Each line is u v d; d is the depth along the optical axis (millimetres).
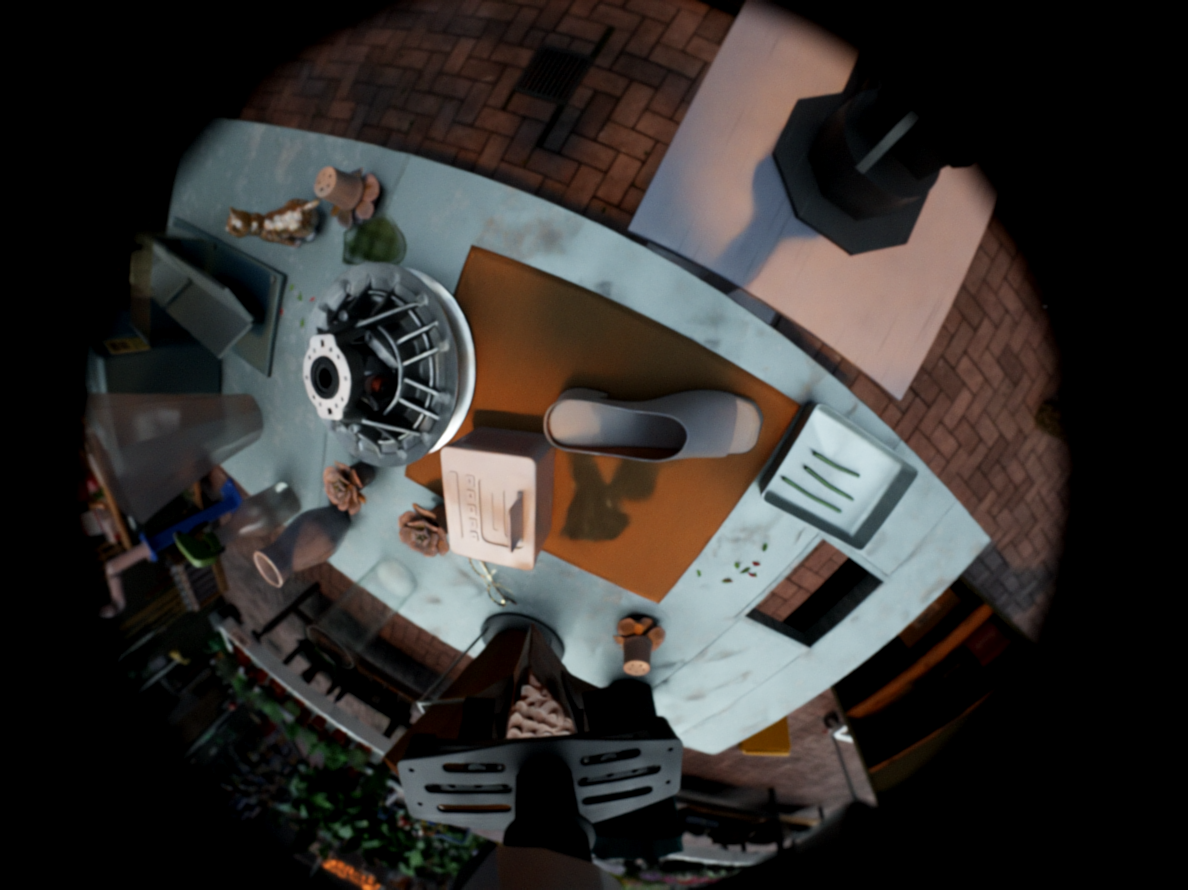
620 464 425
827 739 1883
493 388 421
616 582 494
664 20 696
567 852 83
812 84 222
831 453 364
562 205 1059
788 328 1067
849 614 443
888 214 252
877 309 306
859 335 323
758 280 330
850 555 407
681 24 693
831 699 1700
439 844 2589
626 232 1060
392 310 336
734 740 619
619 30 741
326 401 328
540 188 1045
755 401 366
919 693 1011
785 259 314
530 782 120
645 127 895
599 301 361
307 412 497
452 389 378
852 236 277
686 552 454
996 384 894
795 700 538
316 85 927
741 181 291
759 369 353
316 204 330
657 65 785
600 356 383
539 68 848
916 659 1218
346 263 391
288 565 423
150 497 1747
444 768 123
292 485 573
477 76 883
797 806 2474
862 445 351
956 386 957
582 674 594
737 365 356
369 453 438
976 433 991
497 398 424
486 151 1012
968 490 1078
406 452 424
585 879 71
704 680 548
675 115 857
